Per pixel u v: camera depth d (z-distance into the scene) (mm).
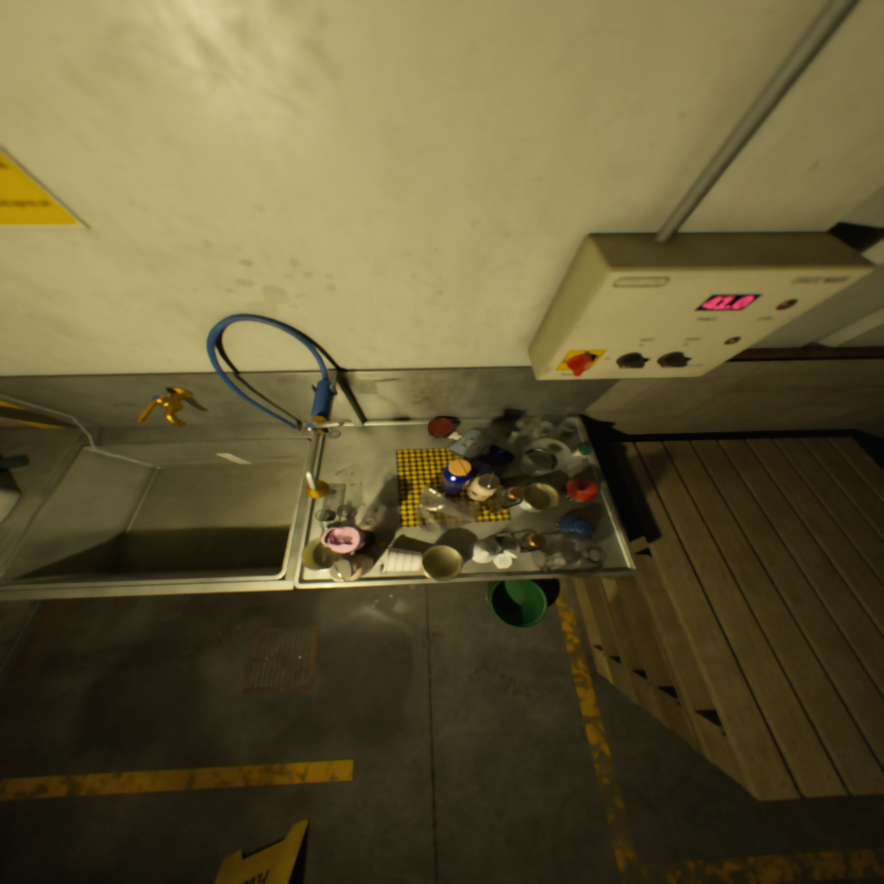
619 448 1137
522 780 1142
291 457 1145
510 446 963
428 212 382
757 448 1143
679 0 236
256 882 934
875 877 1029
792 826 1088
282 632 1382
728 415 1091
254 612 1424
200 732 1203
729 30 251
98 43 246
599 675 1312
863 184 368
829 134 320
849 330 737
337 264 448
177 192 351
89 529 949
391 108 289
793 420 1165
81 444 949
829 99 293
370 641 1369
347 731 1209
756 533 972
